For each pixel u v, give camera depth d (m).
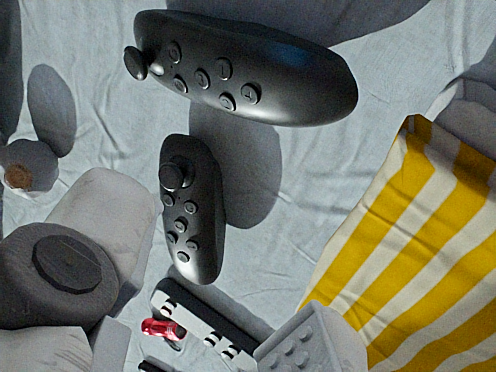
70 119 0.361
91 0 0.272
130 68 0.238
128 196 0.064
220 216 0.312
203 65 0.213
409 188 0.198
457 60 0.195
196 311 0.440
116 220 0.059
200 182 0.288
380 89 0.220
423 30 0.194
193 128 0.300
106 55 0.296
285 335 0.085
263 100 0.203
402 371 0.287
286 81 0.192
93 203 0.060
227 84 0.209
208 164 0.284
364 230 0.224
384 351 0.283
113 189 0.063
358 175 0.259
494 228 0.191
